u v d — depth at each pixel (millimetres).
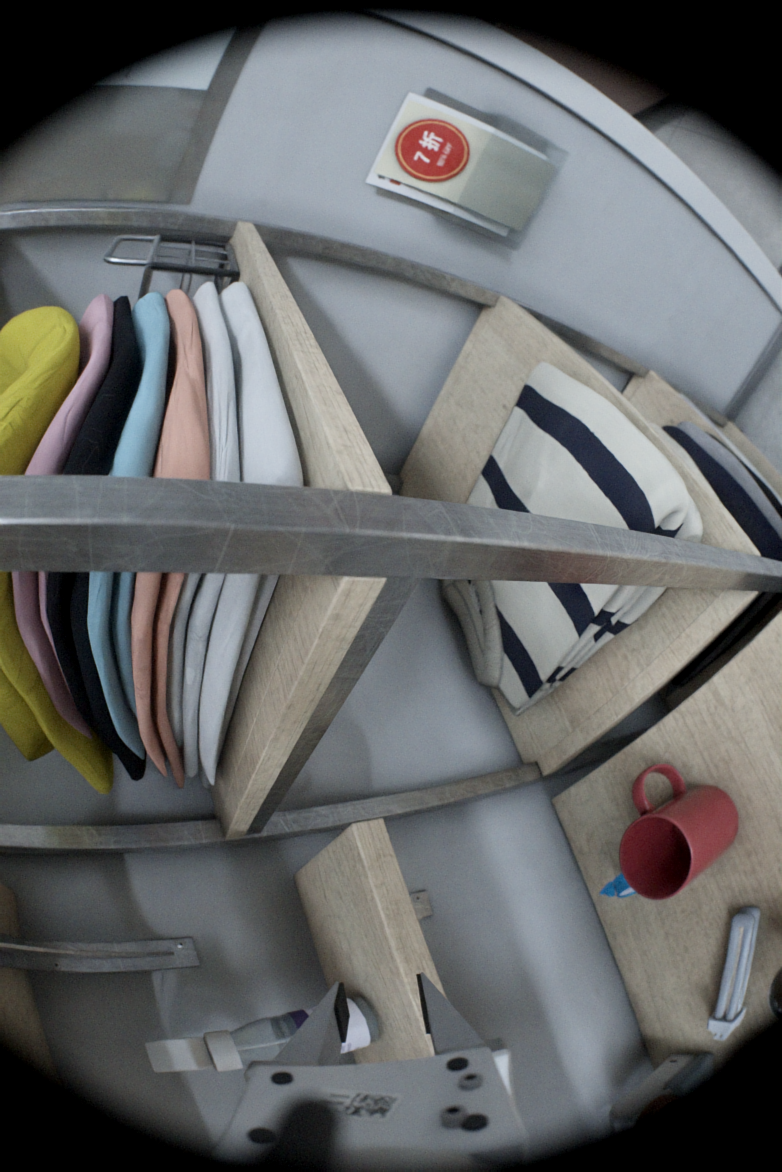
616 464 413
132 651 268
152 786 446
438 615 744
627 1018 413
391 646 674
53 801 391
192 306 314
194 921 377
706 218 585
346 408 225
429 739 602
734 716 389
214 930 378
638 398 843
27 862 342
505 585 556
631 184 545
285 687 249
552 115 444
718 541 393
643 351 834
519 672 556
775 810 333
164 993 319
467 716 645
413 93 405
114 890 365
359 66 361
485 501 635
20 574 221
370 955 302
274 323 286
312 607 217
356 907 320
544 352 577
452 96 414
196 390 232
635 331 792
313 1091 89
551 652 511
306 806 494
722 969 334
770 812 337
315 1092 88
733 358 891
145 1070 259
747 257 656
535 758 600
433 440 799
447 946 438
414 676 656
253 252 374
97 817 402
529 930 474
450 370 781
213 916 387
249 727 313
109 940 332
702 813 355
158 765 352
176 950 349
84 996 285
